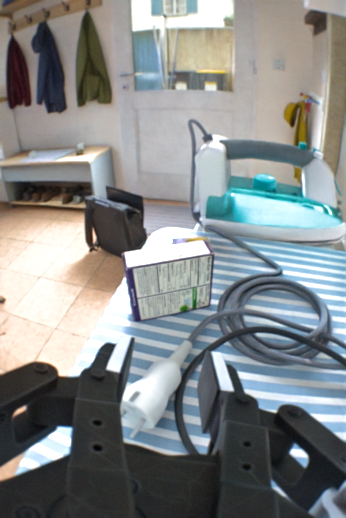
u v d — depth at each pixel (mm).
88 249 1989
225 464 57
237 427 72
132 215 1633
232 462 58
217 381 108
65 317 1504
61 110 2191
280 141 1984
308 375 257
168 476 57
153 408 211
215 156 414
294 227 440
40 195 2496
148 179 2445
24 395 72
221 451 64
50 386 83
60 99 2118
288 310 327
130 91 2026
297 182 2127
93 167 2138
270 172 2147
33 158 2253
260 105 1870
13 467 839
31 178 2309
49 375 86
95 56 1807
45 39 1780
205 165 427
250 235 457
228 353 286
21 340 1370
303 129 1719
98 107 2175
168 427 226
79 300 1605
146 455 63
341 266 385
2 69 2087
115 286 1692
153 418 208
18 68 1969
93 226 1824
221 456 61
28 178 2317
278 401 239
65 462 54
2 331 1410
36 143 2509
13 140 2439
